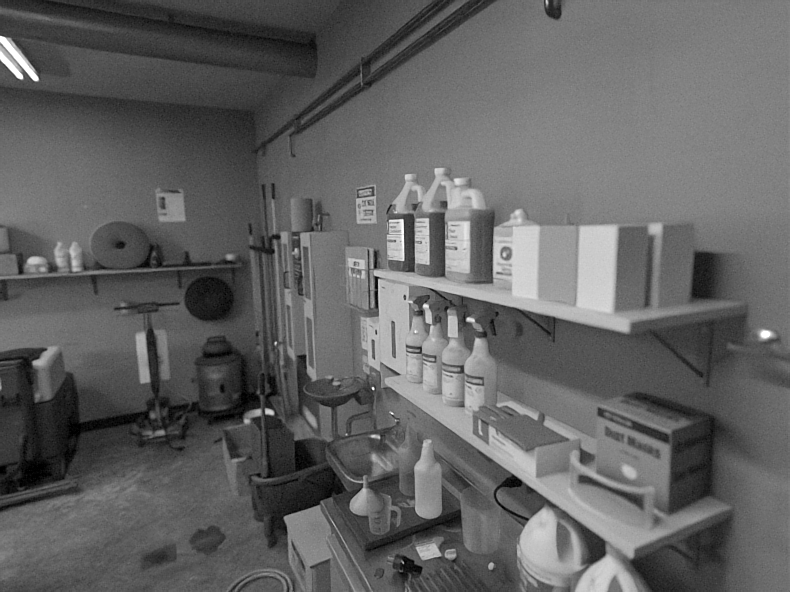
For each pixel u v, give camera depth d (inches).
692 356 36.94
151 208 171.32
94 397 171.07
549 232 34.64
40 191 157.35
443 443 72.64
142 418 169.06
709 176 34.77
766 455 33.15
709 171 34.75
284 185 149.63
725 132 33.65
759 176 32.04
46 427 133.19
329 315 102.43
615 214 41.91
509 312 55.87
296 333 119.13
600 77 42.25
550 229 34.54
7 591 98.70
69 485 130.73
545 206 49.29
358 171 93.99
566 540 43.56
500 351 58.04
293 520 100.42
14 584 100.45
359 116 91.18
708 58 34.32
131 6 96.36
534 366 52.82
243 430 148.66
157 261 166.23
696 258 36.03
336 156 104.62
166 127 170.36
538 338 51.86
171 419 170.03
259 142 178.41
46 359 135.26
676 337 37.92
